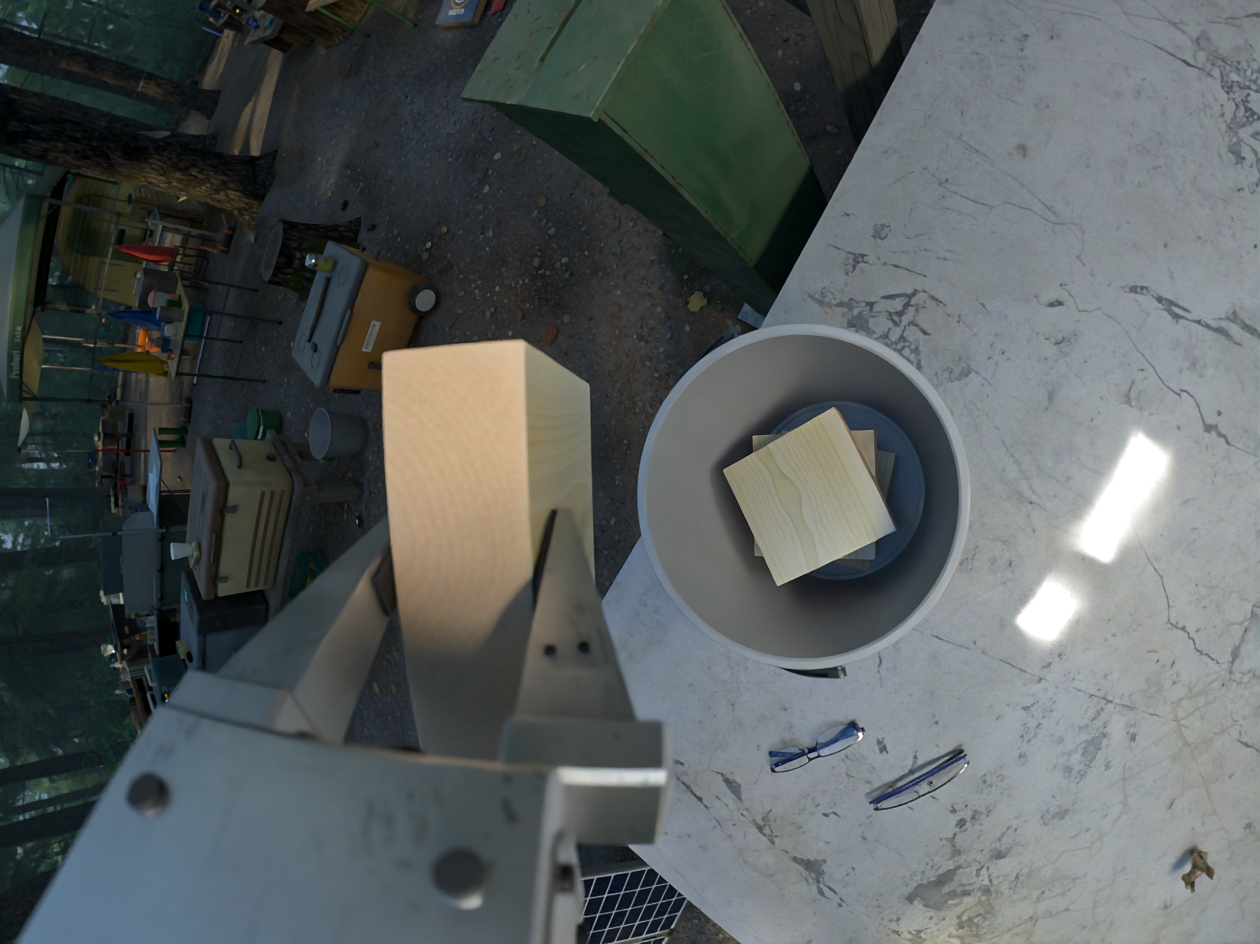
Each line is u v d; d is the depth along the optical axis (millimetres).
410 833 50
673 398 449
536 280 1874
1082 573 447
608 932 1466
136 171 2652
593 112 414
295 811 50
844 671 381
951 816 517
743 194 677
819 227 596
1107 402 425
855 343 366
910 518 554
